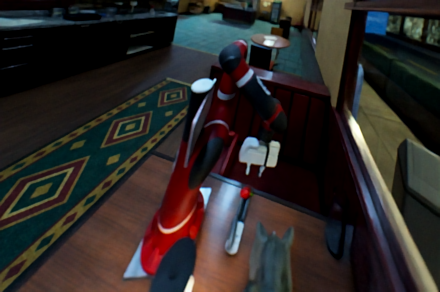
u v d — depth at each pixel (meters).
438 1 0.329
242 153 0.616
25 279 0.411
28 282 0.408
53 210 0.914
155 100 1.888
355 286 0.490
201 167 0.504
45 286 0.406
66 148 1.233
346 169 0.671
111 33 2.403
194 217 0.551
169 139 1.453
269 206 0.644
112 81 2.090
